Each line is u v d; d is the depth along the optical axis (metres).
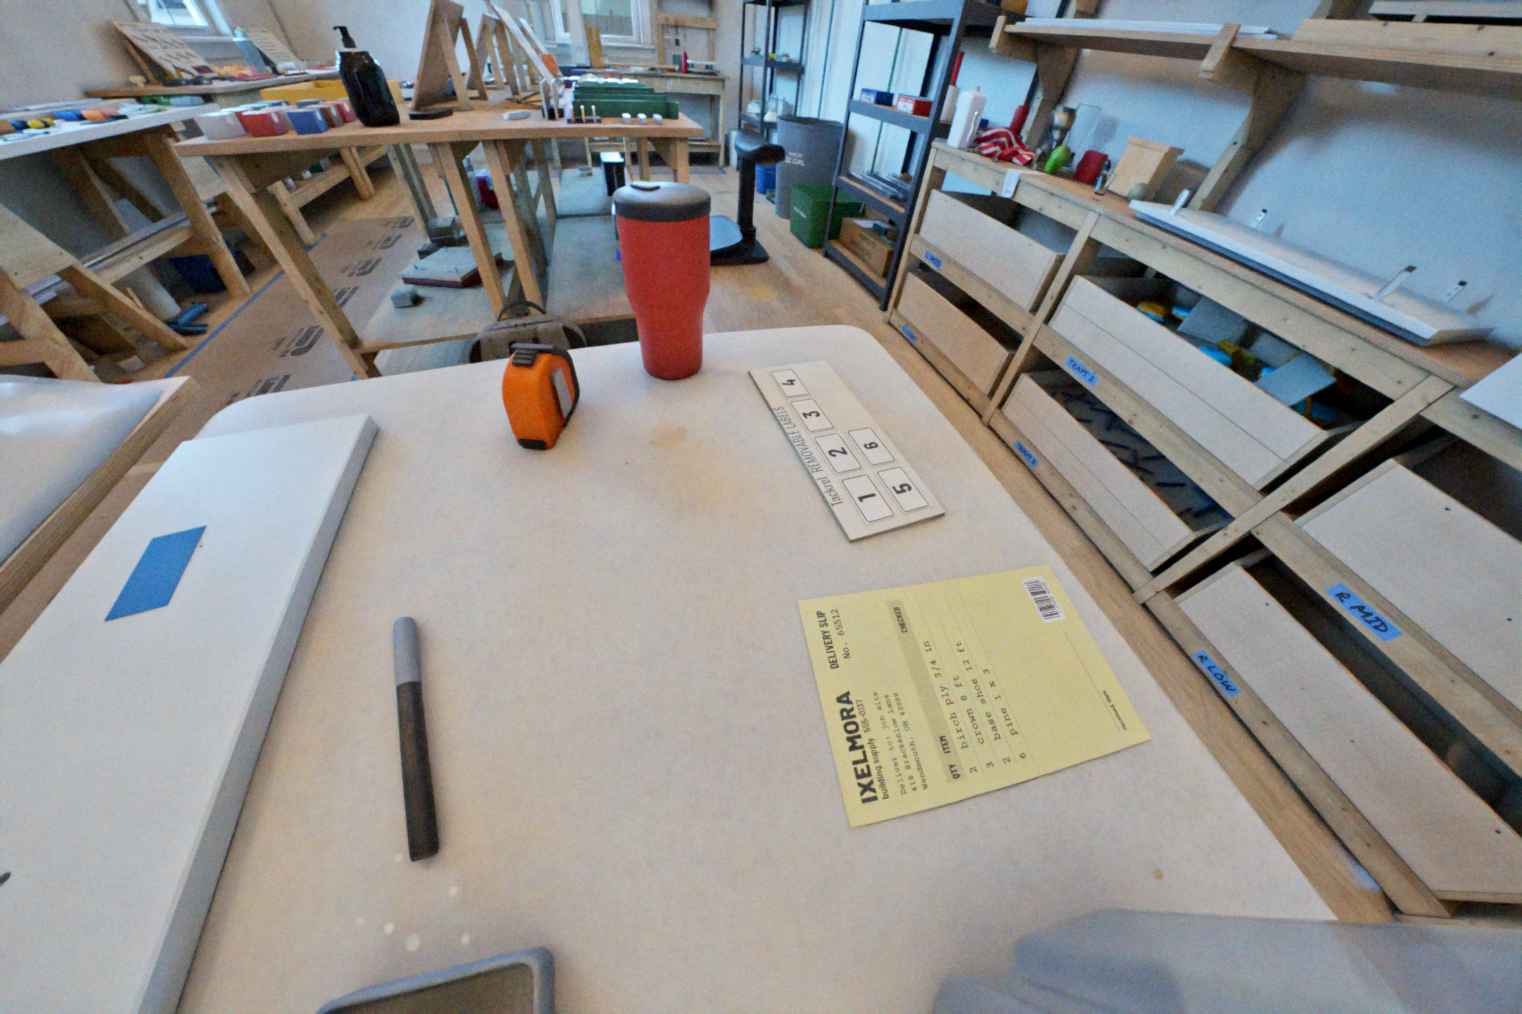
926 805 0.219
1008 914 0.188
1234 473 0.924
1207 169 1.196
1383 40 0.640
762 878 0.194
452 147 1.012
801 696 0.256
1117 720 0.254
